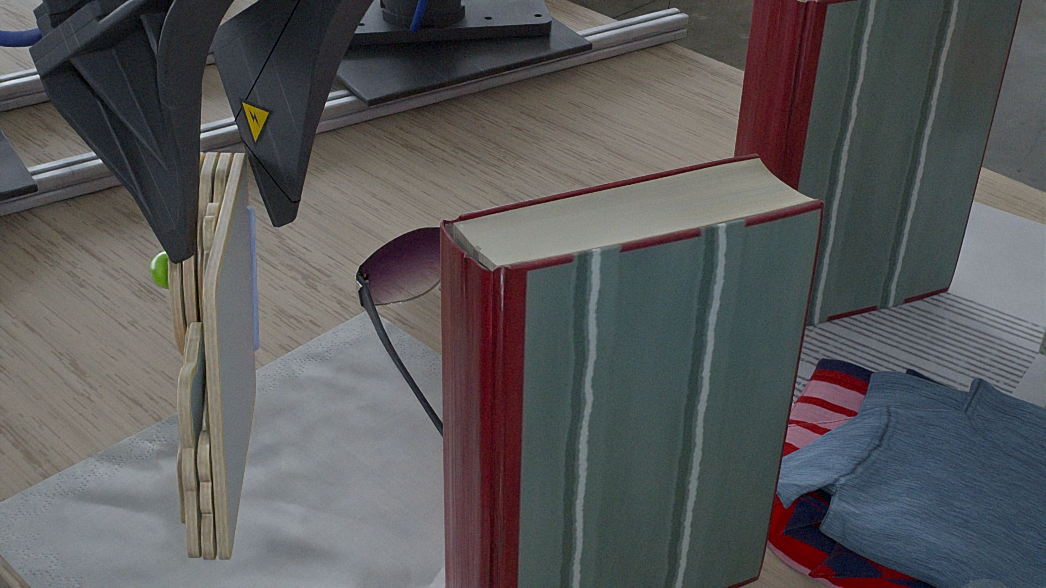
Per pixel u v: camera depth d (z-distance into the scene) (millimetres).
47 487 689
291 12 482
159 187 474
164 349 785
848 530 627
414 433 729
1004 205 936
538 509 562
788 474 682
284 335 798
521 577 582
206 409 472
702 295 529
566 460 552
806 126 730
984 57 749
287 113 498
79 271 847
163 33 416
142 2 414
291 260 862
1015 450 700
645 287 515
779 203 532
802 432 726
